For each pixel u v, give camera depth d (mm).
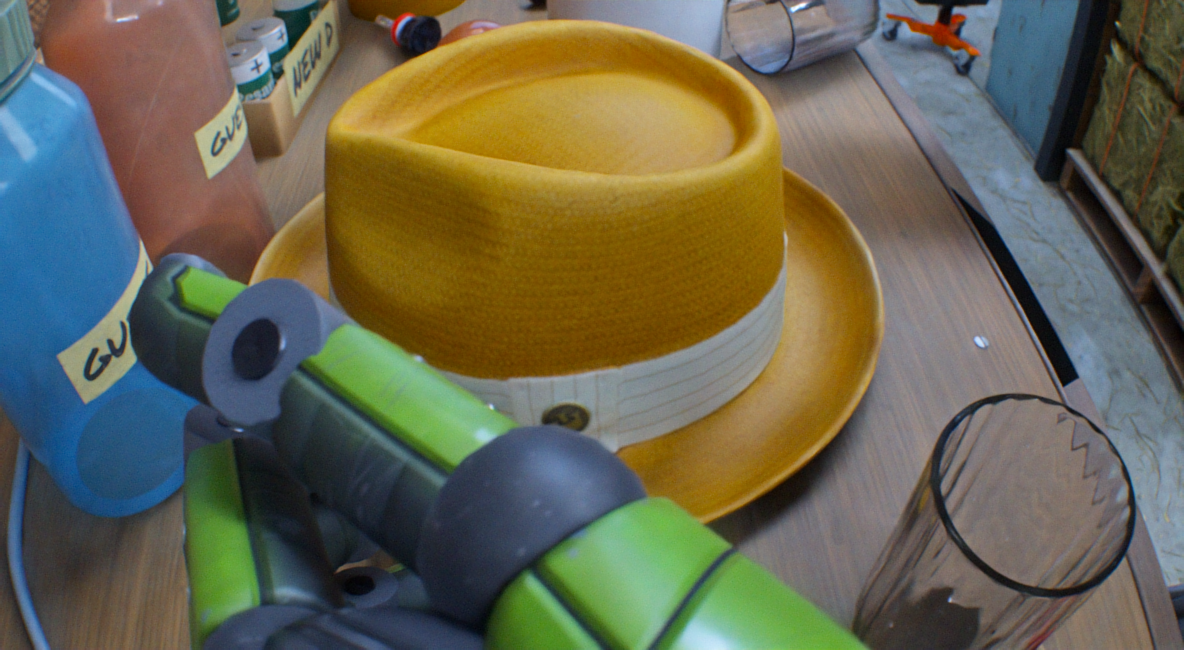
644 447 322
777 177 303
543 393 297
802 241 405
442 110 328
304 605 72
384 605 135
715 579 61
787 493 309
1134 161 1602
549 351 288
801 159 469
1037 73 1993
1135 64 1531
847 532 295
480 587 65
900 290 389
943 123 2162
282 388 80
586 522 67
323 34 531
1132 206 1639
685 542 65
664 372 307
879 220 429
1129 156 1626
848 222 390
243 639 63
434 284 281
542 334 283
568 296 276
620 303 282
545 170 262
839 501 305
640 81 333
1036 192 1939
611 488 70
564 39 342
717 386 326
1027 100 2072
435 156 269
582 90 309
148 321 91
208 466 91
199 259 98
